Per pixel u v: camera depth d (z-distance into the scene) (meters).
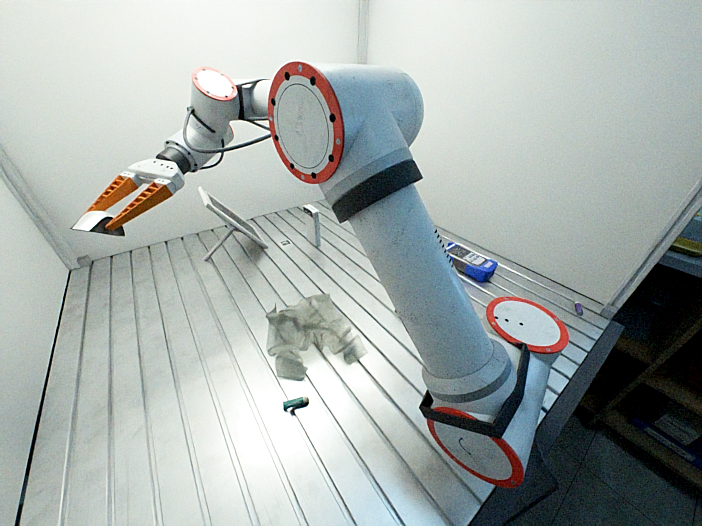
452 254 0.895
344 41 1.096
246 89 0.559
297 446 0.466
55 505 0.396
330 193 0.297
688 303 1.030
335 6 1.016
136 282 0.832
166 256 0.953
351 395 0.554
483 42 0.786
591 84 0.634
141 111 0.828
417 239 0.290
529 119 0.759
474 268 0.840
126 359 0.606
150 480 0.425
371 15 1.066
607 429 1.224
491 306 0.445
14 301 0.567
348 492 0.415
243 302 0.763
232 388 0.552
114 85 0.768
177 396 0.540
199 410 0.515
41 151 0.741
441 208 1.111
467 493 0.414
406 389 0.554
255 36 0.912
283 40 0.967
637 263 0.654
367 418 0.517
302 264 0.918
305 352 0.626
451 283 0.303
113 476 0.437
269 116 0.303
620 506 0.999
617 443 1.176
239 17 0.864
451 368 0.313
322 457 0.453
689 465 1.007
